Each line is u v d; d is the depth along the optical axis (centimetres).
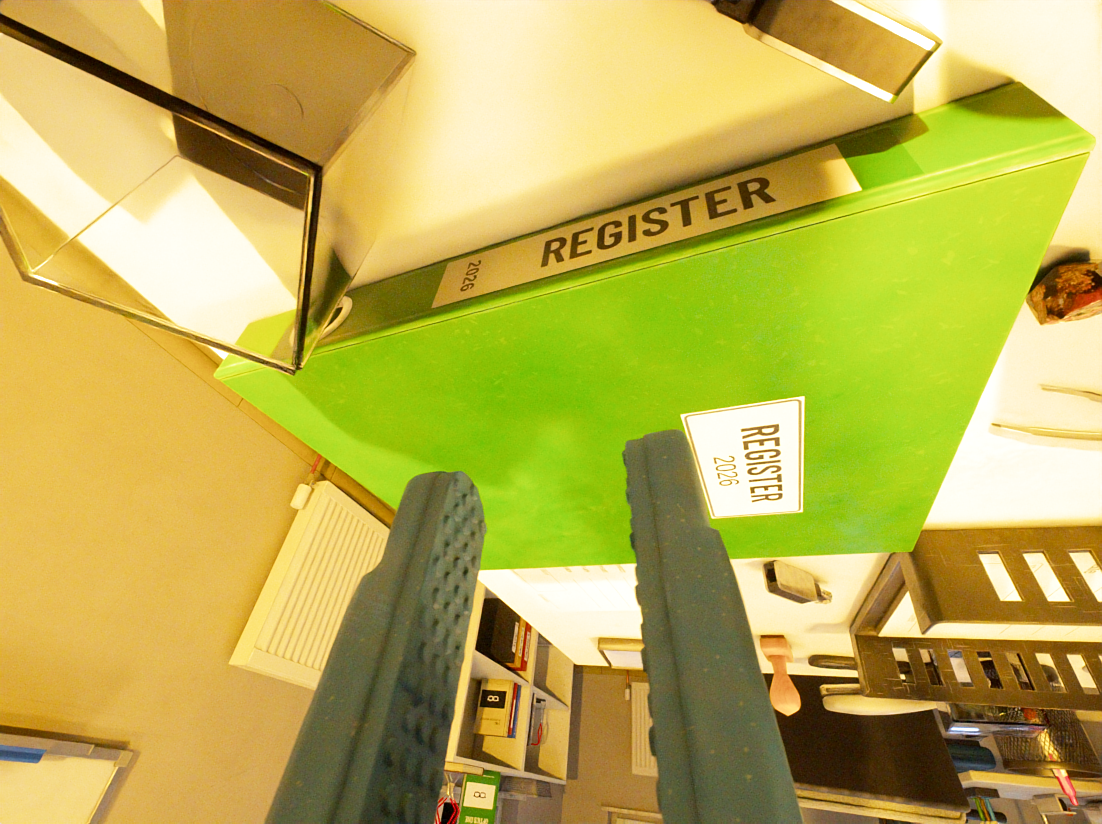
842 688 60.0
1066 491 29.5
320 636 162.8
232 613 145.5
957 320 16.4
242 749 143.3
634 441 8.4
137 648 121.5
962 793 79.2
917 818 78.5
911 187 13.2
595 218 18.4
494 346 19.5
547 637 69.9
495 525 33.9
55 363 113.1
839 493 26.1
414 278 21.2
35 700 102.9
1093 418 24.5
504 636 259.1
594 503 29.8
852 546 31.1
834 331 17.3
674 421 22.4
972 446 27.2
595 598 53.7
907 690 48.6
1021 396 23.9
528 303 17.6
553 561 38.5
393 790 5.7
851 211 13.7
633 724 377.1
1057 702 45.0
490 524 33.9
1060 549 31.5
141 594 123.8
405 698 6.4
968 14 13.2
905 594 41.6
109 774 111.9
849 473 24.4
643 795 356.5
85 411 117.4
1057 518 31.9
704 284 16.2
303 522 164.7
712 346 18.4
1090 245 17.8
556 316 17.9
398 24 14.8
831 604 48.1
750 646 5.3
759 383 19.8
